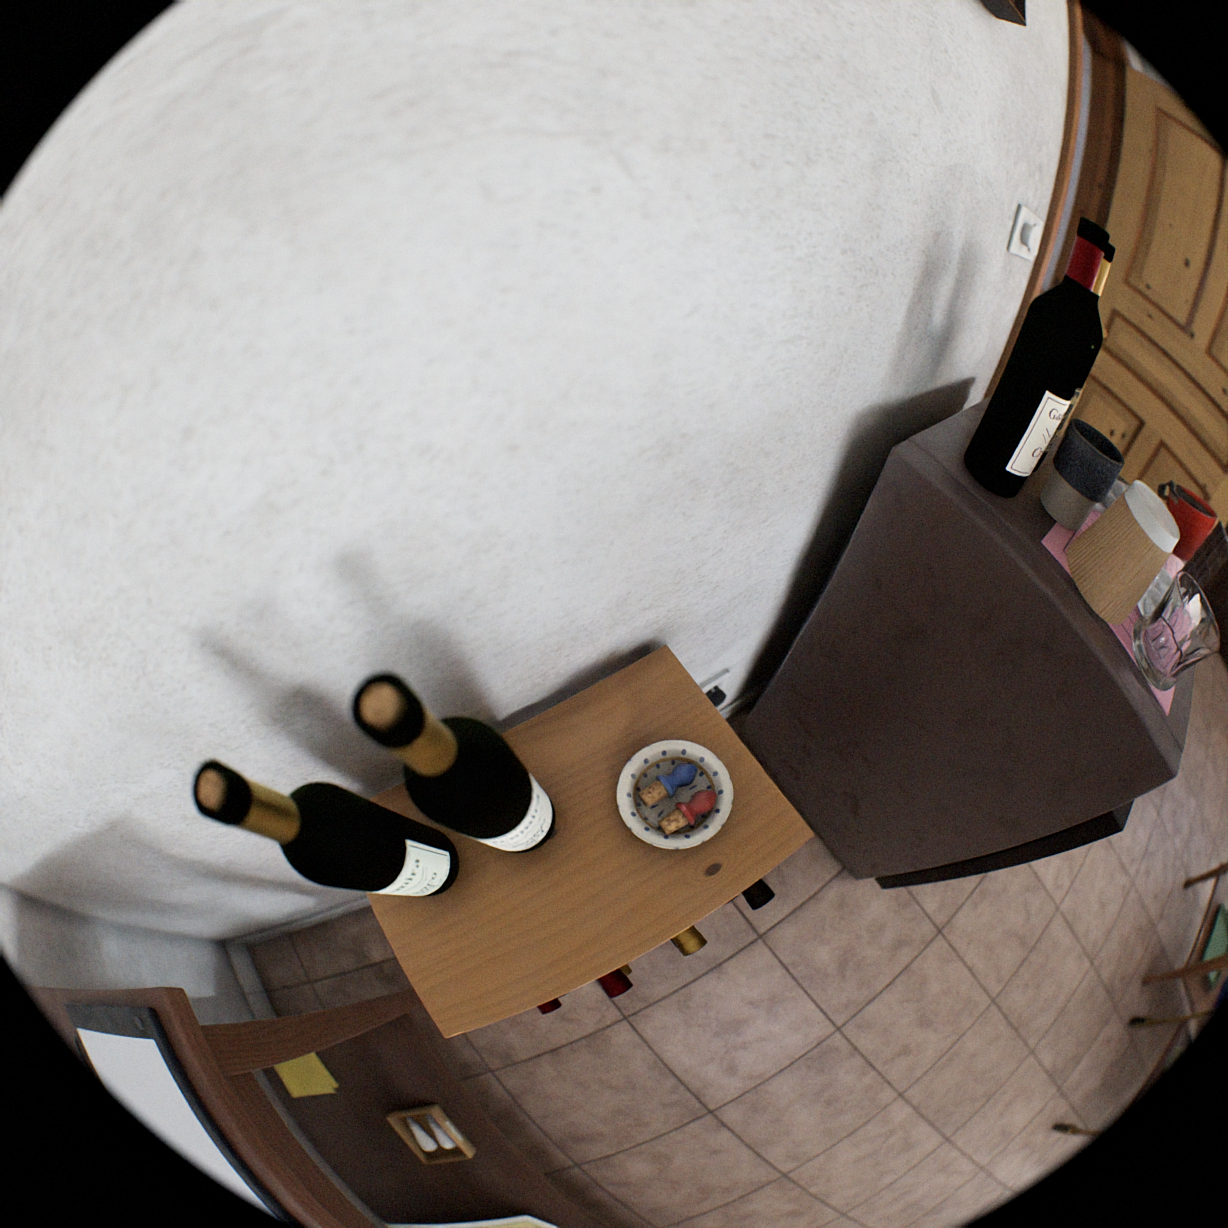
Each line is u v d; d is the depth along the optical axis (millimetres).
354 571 251
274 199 97
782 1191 276
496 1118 465
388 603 284
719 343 285
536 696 491
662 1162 393
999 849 419
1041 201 329
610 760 456
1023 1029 440
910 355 429
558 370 239
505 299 192
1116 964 427
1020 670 351
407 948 320
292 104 69
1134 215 399
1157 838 645
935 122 190
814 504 546
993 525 345
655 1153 414
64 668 127
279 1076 309
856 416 455
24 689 98
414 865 287
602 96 129
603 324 232
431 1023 618
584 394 261
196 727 234
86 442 95
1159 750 195
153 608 167
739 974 725
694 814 397
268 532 197
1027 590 322
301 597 237
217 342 122
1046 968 545
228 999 429
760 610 700
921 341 421
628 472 329
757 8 99
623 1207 278
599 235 190
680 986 715
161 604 170
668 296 238
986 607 373
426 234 148
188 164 59
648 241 205
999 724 392
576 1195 306
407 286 161
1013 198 301
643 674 515
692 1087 545
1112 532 255
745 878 379
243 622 218
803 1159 350
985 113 185
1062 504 337
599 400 270
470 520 280
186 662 202
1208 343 378
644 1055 606
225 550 184
